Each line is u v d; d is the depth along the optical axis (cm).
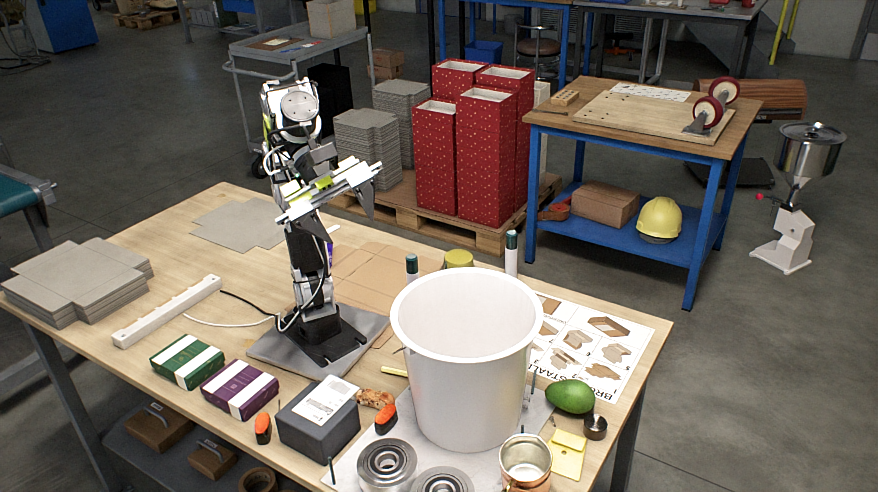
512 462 116.2
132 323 153.5
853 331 275.5
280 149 126.1
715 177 254.9
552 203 326.0
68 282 164.7
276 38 399.7
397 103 376.0
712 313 289.1
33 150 482.0
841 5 596.6
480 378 108.1
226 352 148.0
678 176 409.2
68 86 619.4
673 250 294.6
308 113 101.6
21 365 244.3
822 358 261.8
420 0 837.9
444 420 116.1
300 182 128.2
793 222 307.4
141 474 223.0
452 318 131.3
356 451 121.8
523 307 122.0
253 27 722.5
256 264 179.7
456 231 354.6
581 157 350.7
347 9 398.1
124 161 458.6
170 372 138.0
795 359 261.8
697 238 271.3
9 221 386.2
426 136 327.1
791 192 305.5
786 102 368.9
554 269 323.4
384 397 130.3
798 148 284.9
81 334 155.4
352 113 370.3
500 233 327.4
